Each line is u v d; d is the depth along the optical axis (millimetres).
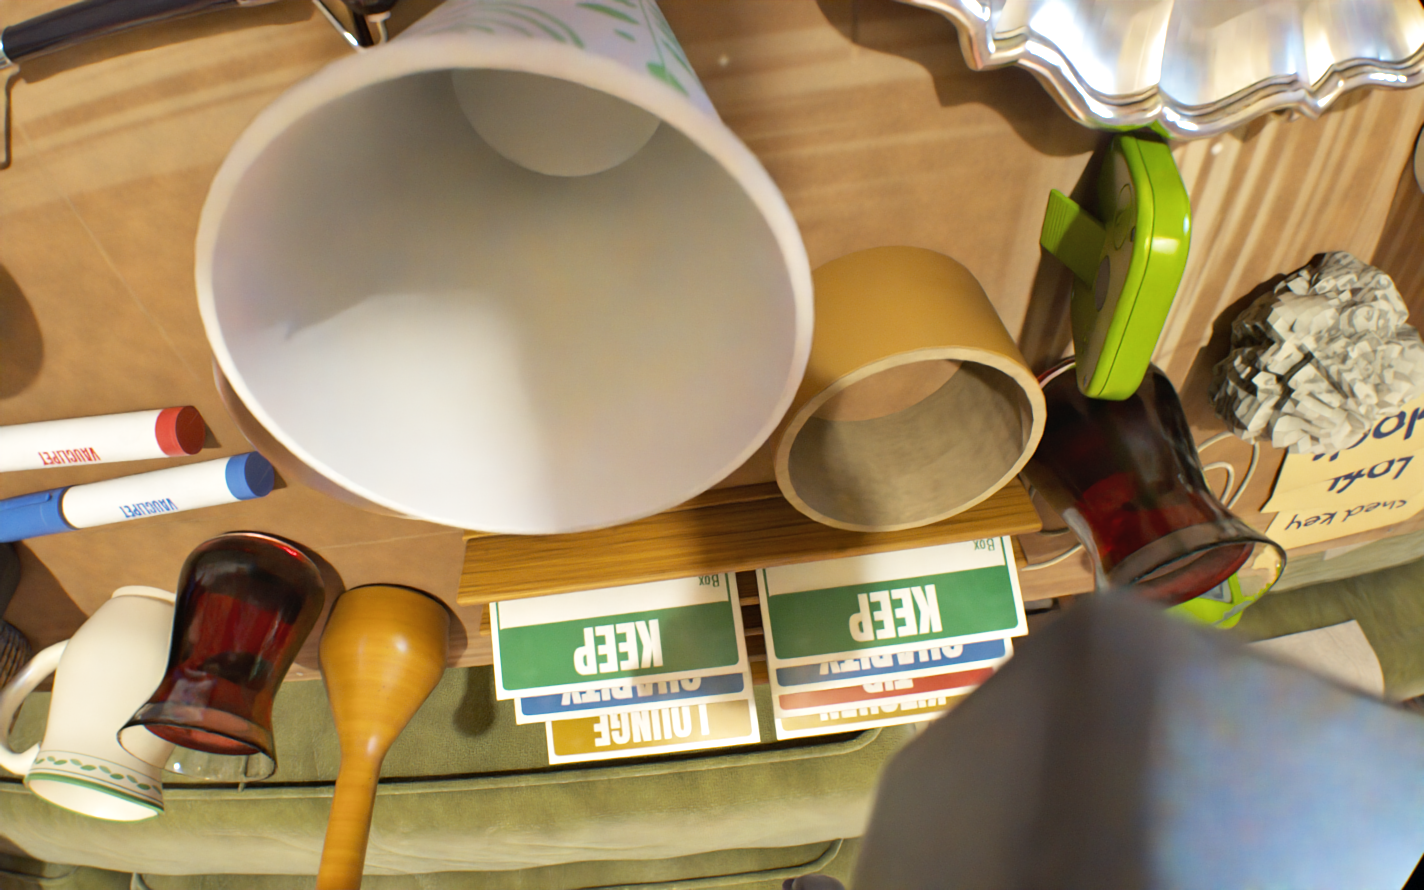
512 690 282
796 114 184
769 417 106
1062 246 204
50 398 234
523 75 167
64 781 251
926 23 168
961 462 237
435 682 323
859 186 199
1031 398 196
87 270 199
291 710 472
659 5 163
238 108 171
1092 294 194
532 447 132
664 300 145
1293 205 208
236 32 158
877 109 184
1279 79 156
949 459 241
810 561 265
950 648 291
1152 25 153
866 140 190
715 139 75
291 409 104
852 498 241
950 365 250
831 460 251
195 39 158
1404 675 944
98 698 276
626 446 130
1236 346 236
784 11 165
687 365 131
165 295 208
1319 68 155
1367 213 210
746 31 168
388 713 298
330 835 264
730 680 296
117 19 140
